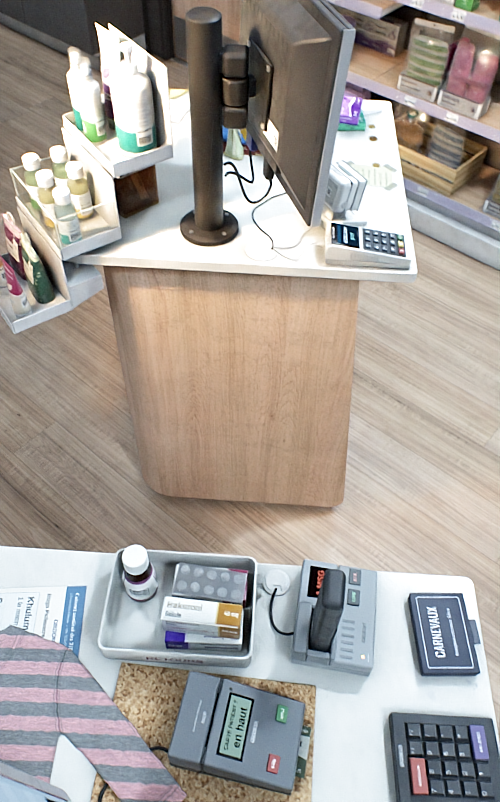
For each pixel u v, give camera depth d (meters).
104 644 0.828
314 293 1.404
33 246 1.422
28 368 2.481
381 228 1.402
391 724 0.774
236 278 1.385
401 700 0.804
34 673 0.811
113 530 2.065
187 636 0.815
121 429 2.312
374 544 2.056
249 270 1.329
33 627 0.849
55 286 1.415
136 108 1.183
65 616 0.859
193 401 1.717
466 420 2.374
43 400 2.386
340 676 0.820
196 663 0.813
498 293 2.813
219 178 1.275
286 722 0.747
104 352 2.542
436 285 2.836
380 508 2.137
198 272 1.379
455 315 2.720
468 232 2.897
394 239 1.328
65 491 2.149
